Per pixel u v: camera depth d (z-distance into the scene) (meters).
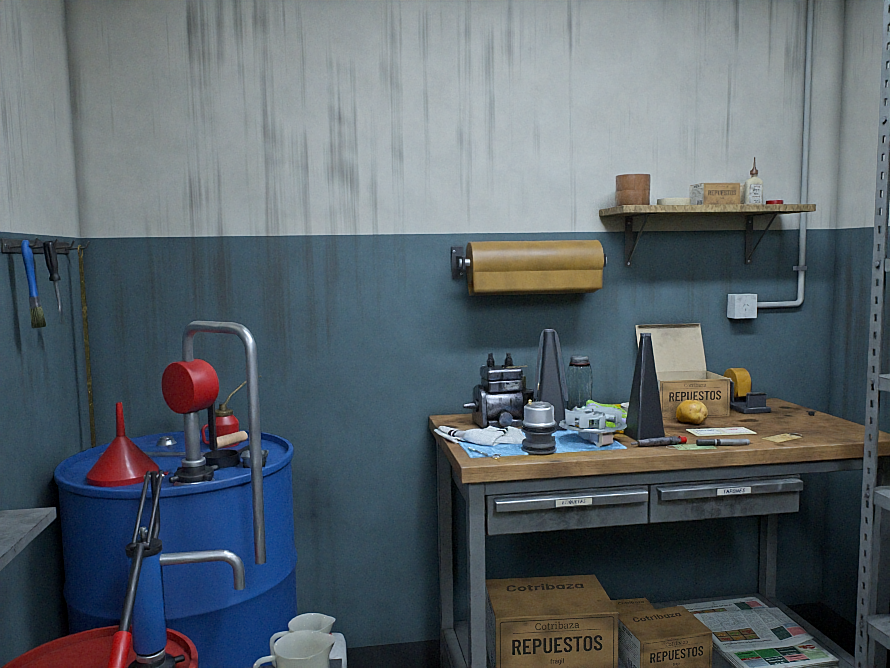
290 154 2.189
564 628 2.022
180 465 1.860
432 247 2.283
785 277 2.480
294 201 2.205
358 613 2.367
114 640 1.245
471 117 2.261
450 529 2.320
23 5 1.771
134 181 2.129
